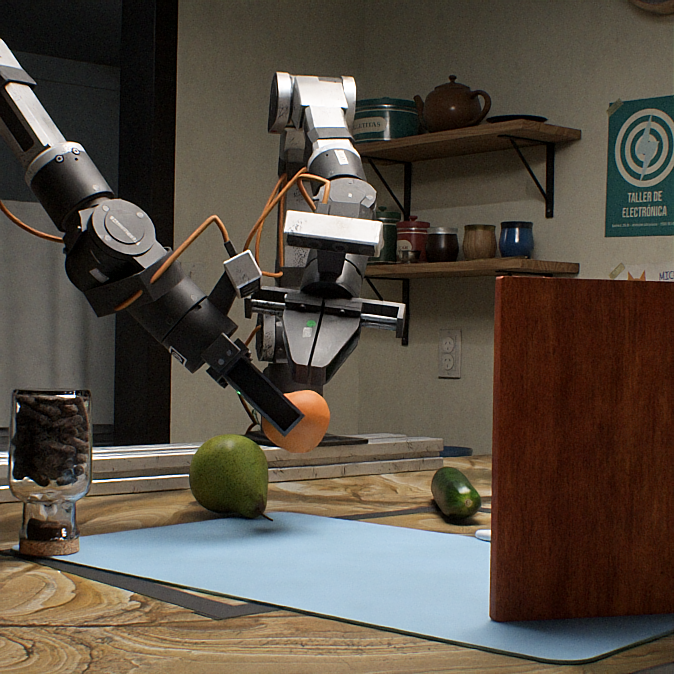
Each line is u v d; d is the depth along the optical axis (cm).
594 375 77.4
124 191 314.5
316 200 130.6
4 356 338.2
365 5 347.5
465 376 316.6
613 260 282.5
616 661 67.8
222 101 318.2
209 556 97.0
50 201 110.7
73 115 714.2
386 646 70.5
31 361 344.4
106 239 107.8
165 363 307.8
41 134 111.9
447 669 65.7
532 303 76.3
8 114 112.7
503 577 75.8
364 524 115.2
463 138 291.3
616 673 65.3
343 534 109.1
